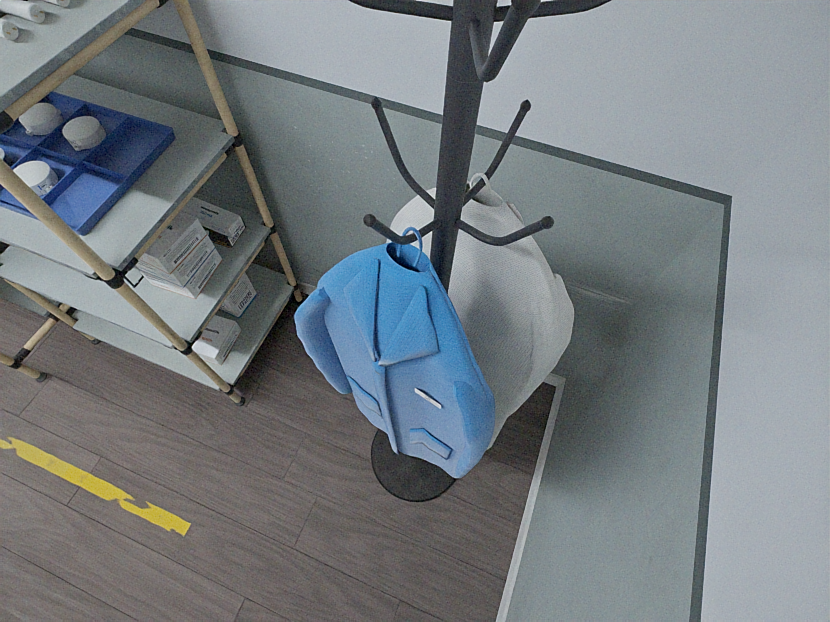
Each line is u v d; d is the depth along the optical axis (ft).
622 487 2.958
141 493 5.334
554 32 2.505
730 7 2.125
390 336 1.920
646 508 2.544
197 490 5.361
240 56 3.499
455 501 5.352
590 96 2.721
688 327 2.843
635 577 2.395
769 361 1.946
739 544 1.733
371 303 1.850
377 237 4.830
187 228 4.056
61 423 5.715
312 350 2.868
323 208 4.768
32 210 2.585
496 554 5.091
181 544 5.084
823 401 1.580
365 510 5.287
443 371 1.930
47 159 3.717
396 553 5.078
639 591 2.308
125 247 3.317
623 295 4.091
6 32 2.374
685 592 1.946
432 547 5.116
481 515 5.283
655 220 3.282
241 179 4.909
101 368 6.080
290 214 5.116
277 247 5.391
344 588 4.907
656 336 3.313
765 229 2.361
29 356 6.145
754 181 2.673
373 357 2.065
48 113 3.806
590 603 2.812
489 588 4.931
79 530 5.134
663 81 2.499
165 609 4.787
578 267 4.012
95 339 6.218
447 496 5.377
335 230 5.033
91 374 6.036
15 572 4.925
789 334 1.882
